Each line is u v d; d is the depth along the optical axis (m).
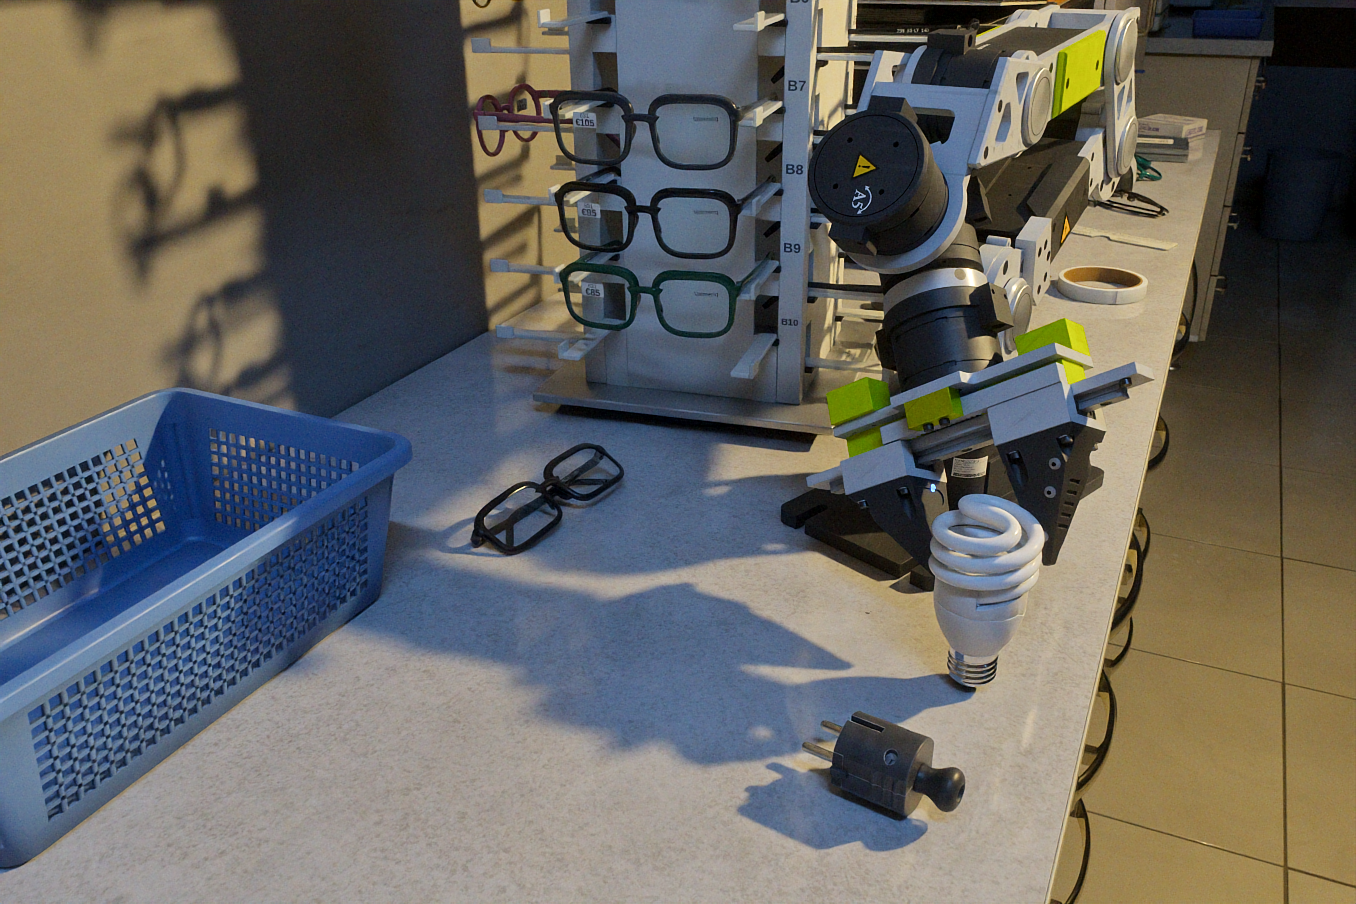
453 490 0.825
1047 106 0.650
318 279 0.912
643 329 0.918
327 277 0.921
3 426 0.688
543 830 0.519
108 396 0.752
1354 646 2.051
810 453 0.872
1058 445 0.562
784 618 0.671
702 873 0.494
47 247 0.694
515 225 1.156
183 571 0.724
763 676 0.620
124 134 0.729
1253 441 2.831
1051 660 0.630
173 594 0.521
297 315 0.897
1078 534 0.754
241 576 0.570
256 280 0.852
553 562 0.732
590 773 0.553
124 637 0.499
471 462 0.866
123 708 0.524
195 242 0.795
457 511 0.796
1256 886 1.555
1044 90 0.639
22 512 0.709
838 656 0.636
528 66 1.129
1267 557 2.332
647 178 0.864
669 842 0.511
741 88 0.815
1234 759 1.786
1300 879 1.565
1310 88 4.774
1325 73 4.730
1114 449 0.871
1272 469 2.690
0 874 0.500
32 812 0.494
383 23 0.929
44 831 0.505
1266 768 1.766
